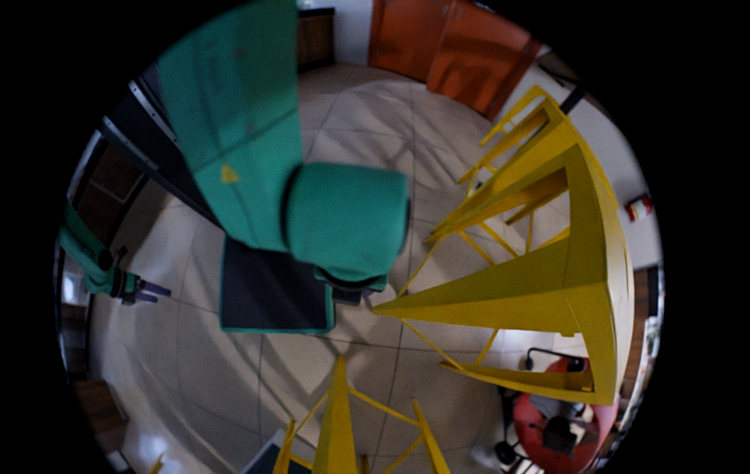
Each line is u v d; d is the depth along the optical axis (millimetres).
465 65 614
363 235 90
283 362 752
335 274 150
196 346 732
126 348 659
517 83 471
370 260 101
